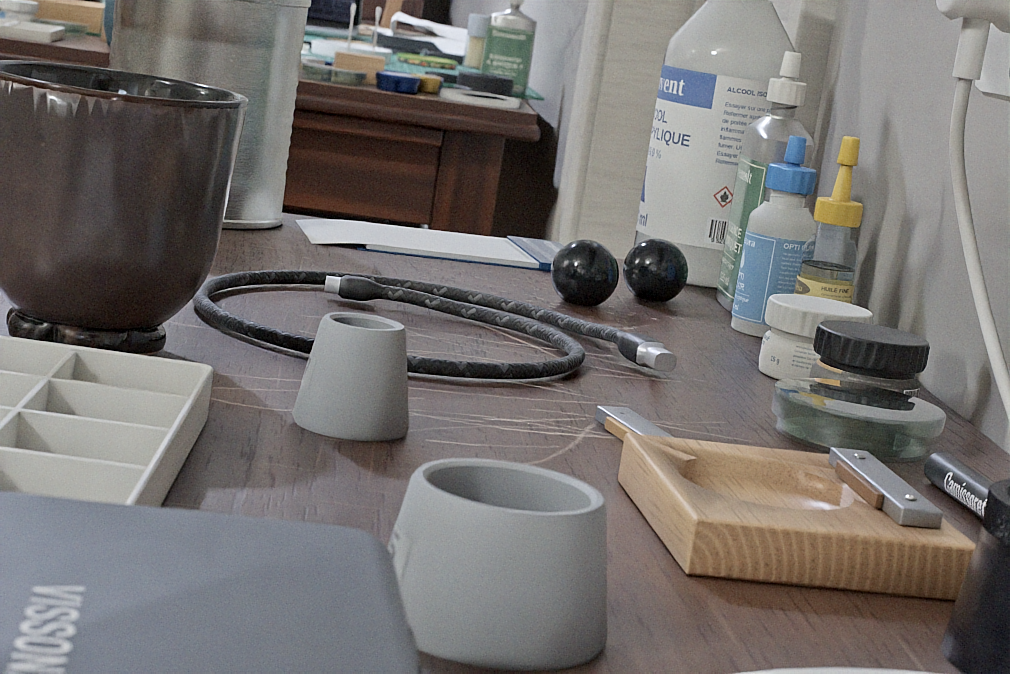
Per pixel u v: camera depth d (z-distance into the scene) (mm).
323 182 2165
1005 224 779
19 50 2035
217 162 650
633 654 446
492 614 423
